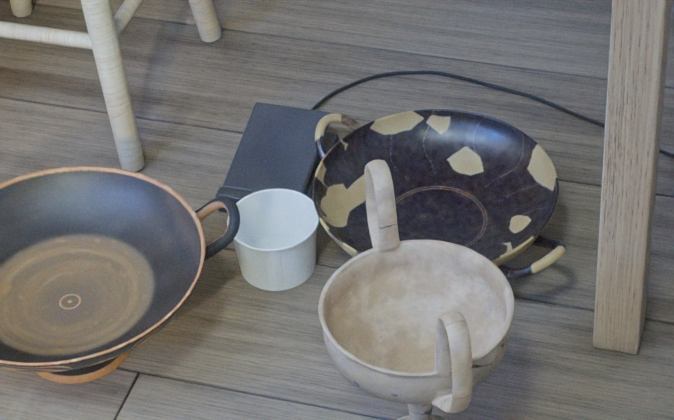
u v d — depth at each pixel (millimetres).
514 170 1690
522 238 1616
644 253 1495
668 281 1649
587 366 1572
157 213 1637
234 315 1652
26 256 1638
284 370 1593
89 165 1839
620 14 1341
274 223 1718
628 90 1386
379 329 1456
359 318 1450
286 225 1718
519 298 1647
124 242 1640
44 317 1584
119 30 1761
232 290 1679
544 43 1951
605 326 1565
